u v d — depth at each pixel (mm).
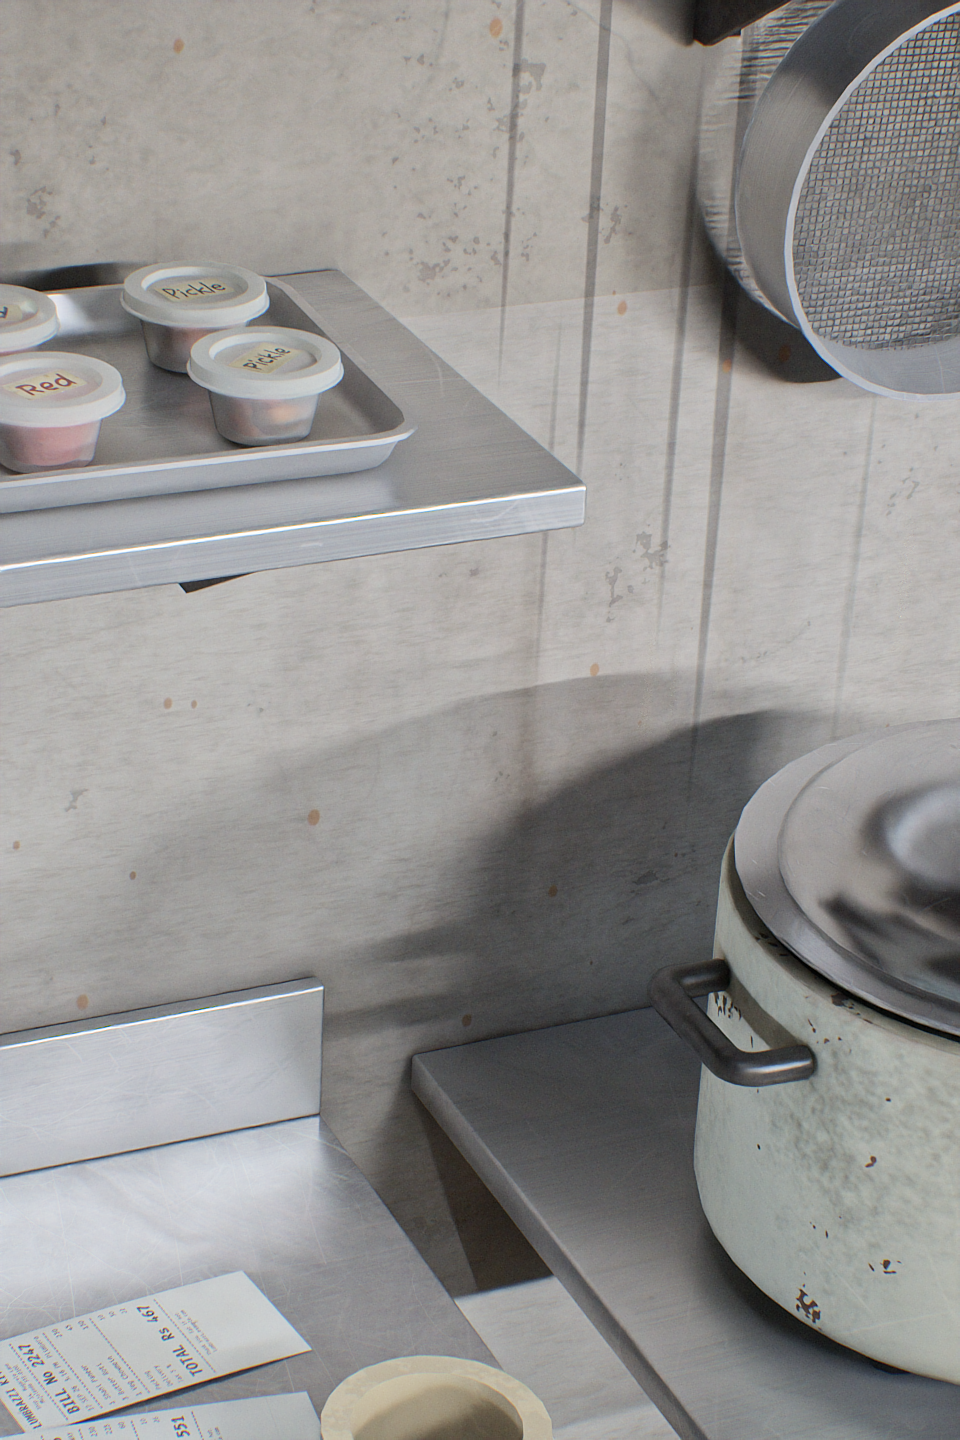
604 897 1862
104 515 1356
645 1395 2046
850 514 1817
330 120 1588
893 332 1757
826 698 1866
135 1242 1716
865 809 1607
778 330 1746
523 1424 1529
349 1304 1680
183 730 1702
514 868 1827
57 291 1520
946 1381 1576
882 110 1676
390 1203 1895
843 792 1628
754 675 1838
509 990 1863
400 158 1613
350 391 1460
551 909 1850
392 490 1392
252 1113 1808
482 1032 1868
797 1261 1591
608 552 1763
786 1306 1609
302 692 1722
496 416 1468
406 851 1793
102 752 1688
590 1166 1763
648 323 1711
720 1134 1634
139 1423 1584
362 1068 1844
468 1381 1558
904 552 1844
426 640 1740
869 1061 1519
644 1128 1796
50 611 1641
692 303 1717
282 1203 1753
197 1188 1761
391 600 1720
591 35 1626
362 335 1545
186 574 1348
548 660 1777
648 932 1886
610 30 1629
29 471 1388
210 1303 1672
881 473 1814
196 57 1546
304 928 1787
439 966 1835
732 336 1736
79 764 1686
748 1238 1621
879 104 1711
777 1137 1581
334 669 1724
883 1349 1575
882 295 1764
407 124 1606
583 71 1633
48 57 1516
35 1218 1729
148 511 1361
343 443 1382
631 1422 2052
